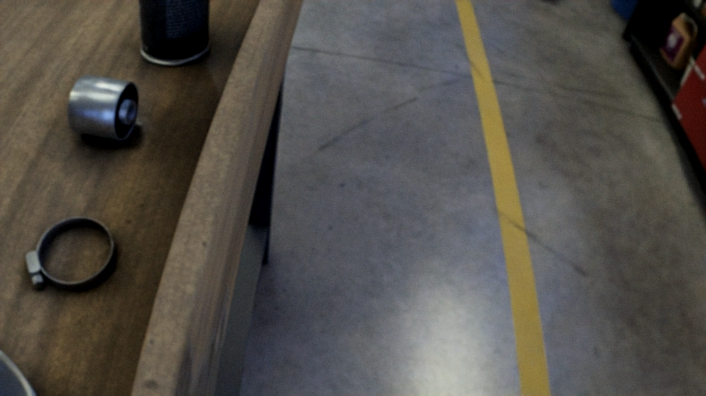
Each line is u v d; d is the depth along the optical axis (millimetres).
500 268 1467
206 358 269
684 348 1357
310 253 1407
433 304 1358
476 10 2494
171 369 201
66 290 298
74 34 474
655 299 1469
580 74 2267
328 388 1165
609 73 2337
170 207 355
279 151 1636
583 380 1257
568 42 2461
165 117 412
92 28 484
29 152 366
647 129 2081
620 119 2086
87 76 368
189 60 460
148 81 439
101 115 358
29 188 344
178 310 219
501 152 1797
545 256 1520
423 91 1956
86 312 292
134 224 340
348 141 1712
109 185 358
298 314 1282
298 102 1804
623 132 2025
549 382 1244
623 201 1741
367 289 1360
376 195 1577
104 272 307
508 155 1793
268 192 1151
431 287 1392
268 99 424
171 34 432
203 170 274
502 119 1924
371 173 1634
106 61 451
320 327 1267
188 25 433
